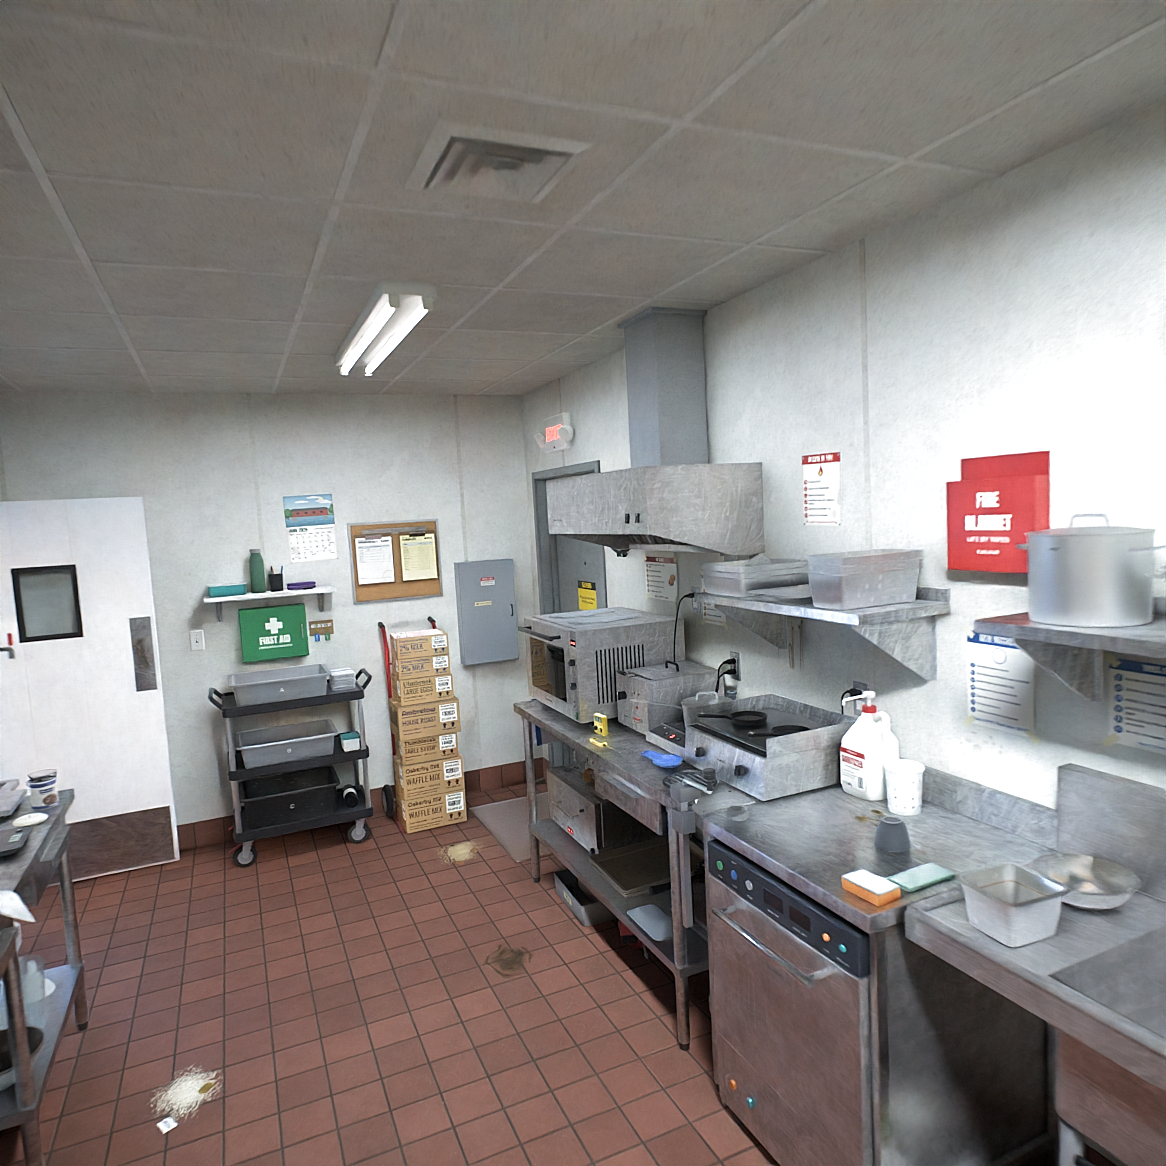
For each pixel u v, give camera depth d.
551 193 1.962
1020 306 1.986
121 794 4.290
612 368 4.032
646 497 2.798
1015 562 1.996
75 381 3.974
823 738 2.497
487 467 5.193
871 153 1.826
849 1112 1.845
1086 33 1.393
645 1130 2.337
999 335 2.046
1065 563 1.649
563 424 4.556
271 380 4.238
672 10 1.265
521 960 3.262
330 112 1.519
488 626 5.145
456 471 5.111
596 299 2.972
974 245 2.089
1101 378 1.821
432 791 4.676
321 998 3.078
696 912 2.933
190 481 4.495
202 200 1.889
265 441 4.641
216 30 1.251
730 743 2.583
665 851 3.447
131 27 1.227
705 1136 2.302
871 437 2.476
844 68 1.464
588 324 3.364
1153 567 1.650
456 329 3.307
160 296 2.632
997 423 2.073
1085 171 1.813
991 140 1.801
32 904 2.363
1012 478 1.984
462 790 4.755
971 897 1.675
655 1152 2.255
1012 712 2.097
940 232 2.182
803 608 2.324
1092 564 1.619
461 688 5.209
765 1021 2.127
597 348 3.874
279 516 4.696
